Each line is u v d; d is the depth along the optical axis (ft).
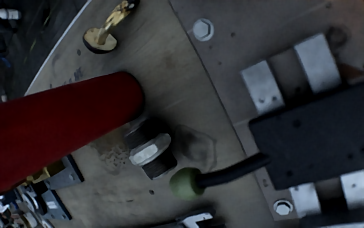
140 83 0.699
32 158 0.386
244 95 0.519
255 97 0.373
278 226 0.627
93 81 0.577
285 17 0.412
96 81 0.582
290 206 0.549
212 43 0.512
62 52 0.851
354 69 0.298
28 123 0.380
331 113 0.287
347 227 0.324
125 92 0.630
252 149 0.556
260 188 0.584
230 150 0.623
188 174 0.409
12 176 0.355
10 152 0.341
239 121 0.548
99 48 0.611
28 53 6.179
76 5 4.446
